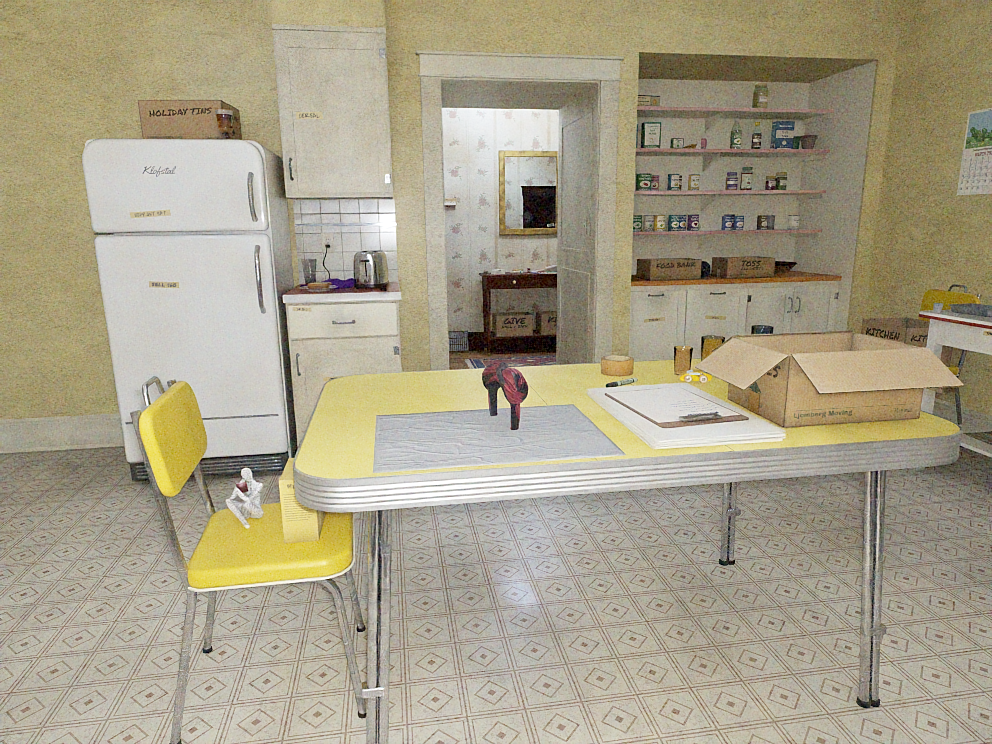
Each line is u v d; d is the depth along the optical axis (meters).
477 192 6.150
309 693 1.750
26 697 1.748
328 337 3.247
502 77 3.655
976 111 3.494
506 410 1.678
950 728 1.603
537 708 1.686
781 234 4.887
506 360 5.980
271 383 3.138
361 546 2.550
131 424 3.074
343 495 1.239
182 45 3.388
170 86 3.421
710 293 4.312
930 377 1.443
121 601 2.193
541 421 1.581
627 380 1.928
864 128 4.156
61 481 3.245
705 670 1.821
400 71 3.586
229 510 1.824
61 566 2.426
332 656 1.899
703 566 2.371
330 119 3.296
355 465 1.306
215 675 1.825
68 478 3.283
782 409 1.507
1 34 3.250
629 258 4.034
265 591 2.243
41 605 2.175
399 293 3.211
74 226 3.494
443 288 3.869
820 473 1.399
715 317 4.369
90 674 1.835
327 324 3.212
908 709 1.667
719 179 4.715
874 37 3.976
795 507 2.850
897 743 1.559
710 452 1.355
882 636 1.960
